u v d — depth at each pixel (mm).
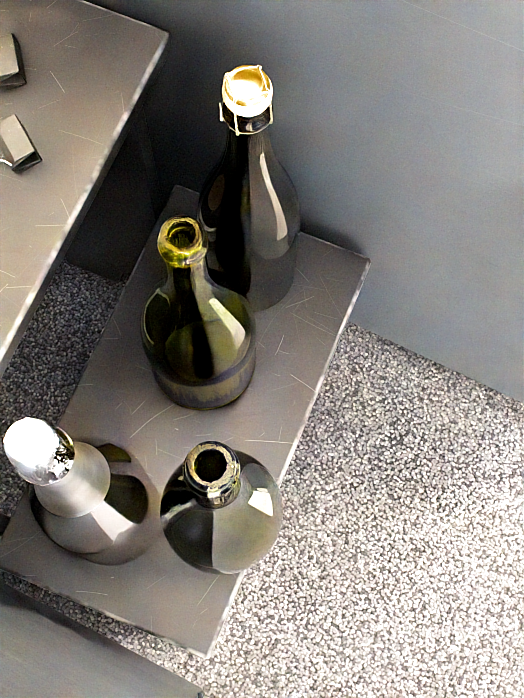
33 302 613
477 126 648
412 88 644
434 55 602
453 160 700
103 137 645
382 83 655
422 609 1036
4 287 611
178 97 813
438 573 1048
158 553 805
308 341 866
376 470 1082
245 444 835
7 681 425
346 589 1041
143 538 737
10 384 1106
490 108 624
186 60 751
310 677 1013
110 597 794
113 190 876
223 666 1015
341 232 903
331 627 1029
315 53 660
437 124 668
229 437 837
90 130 647
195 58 742
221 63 730
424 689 1011
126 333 865
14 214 627
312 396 850
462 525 1065
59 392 1104
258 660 1017
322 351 863
